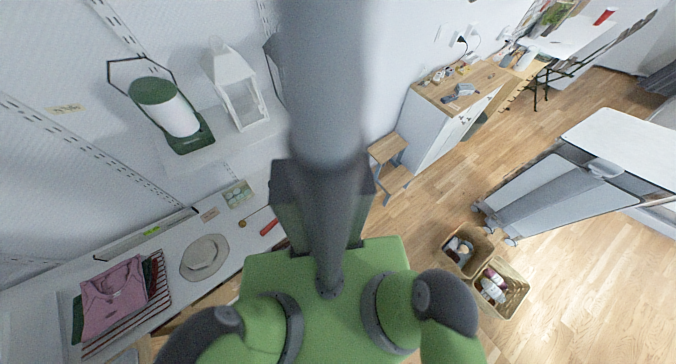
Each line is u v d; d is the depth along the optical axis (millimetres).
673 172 1110
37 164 629
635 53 3061
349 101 75
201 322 343
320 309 548
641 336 1537
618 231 1918
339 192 120
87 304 722
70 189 702
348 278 591
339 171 102
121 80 592
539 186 1323
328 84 67
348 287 579
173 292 798
